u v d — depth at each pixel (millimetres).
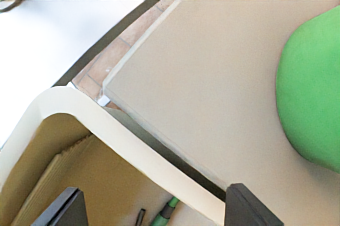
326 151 98
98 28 298
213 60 134
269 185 142
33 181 262
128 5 301
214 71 135
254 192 141
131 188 450
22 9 285
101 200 445
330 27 89
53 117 194
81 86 996
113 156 444
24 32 287
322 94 90
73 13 294
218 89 135
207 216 203
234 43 135
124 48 1006
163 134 134
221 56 135
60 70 296
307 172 145
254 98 138
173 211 460
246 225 68
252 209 68
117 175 446
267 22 136
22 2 284
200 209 201
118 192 448
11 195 213
